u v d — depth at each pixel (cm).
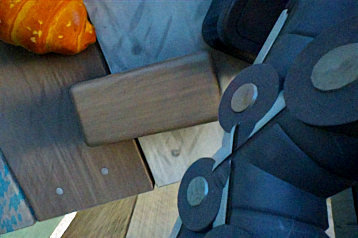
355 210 6.3
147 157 21.9
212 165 5.6
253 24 13.5
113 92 17.2
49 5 16.4
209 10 17.6
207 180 5.6
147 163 23.1
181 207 6.1
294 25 5.1
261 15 13.4
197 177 5.9
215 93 16.3
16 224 25.6
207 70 16.0
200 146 20.9
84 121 18.0
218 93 16.4
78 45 18.6
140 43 19.7
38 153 23.3
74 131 22.3
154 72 16.5
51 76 21.4
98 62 20.5
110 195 23.2
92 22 19.9
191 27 18.9
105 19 19.7
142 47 19.8
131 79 16.8
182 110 16.8
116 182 22.8
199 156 21.1
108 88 17.2
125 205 40.2
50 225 38.6
